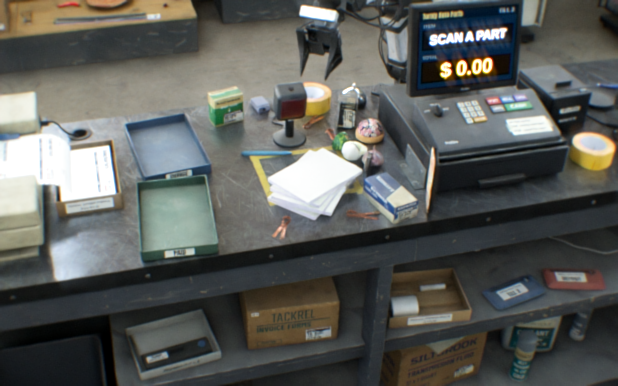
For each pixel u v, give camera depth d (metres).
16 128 2.153
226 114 2.398
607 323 3.032
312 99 2.455
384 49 5.072
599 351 2.915
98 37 4.754
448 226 2.096
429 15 2.172
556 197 2.162
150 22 4.782
